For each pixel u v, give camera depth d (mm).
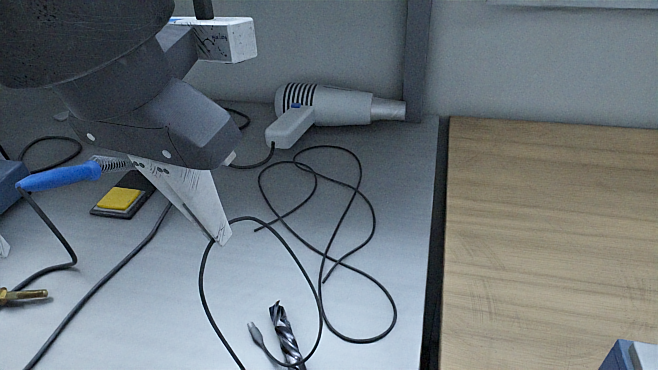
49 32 186
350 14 804
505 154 760
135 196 695
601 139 782
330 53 860
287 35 857
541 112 835
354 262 582
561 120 836
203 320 522
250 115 918
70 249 559
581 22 724
